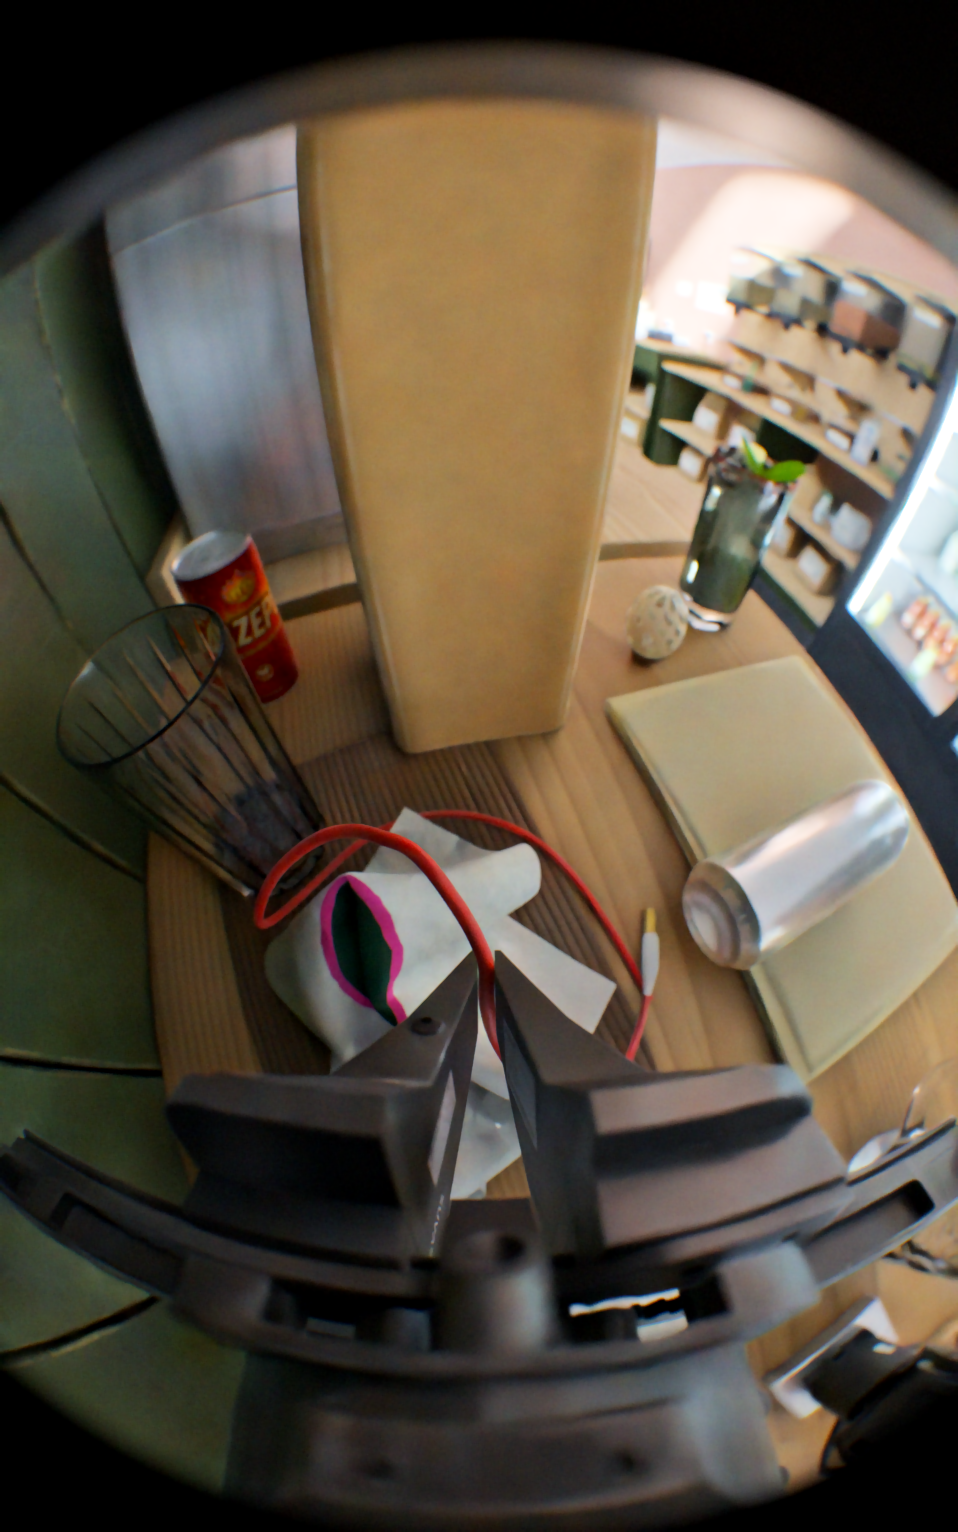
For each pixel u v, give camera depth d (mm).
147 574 305
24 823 146
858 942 224
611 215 59
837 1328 90
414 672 231
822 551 1620
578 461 147
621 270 78
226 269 145
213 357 211
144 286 121
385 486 142
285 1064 198
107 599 241
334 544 418
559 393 122
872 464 1187
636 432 2415
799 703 313
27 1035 108
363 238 60
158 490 322
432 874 112
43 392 114
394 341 96
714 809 267
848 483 1523
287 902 241
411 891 179
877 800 206
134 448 258
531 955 227
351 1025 181
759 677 324
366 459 131
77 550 198
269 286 175
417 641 214
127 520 264
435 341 99
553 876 252
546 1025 80
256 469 318
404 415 121
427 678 238
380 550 165
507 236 67
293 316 208
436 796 275
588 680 327
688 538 441
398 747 291
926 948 218
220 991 218
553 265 78
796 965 220
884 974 213
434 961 196
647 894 252
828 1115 183
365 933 168
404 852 116
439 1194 64
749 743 292
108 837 218
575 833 270
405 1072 64
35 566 157
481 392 118
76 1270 55
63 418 146
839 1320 97
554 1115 57
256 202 97
